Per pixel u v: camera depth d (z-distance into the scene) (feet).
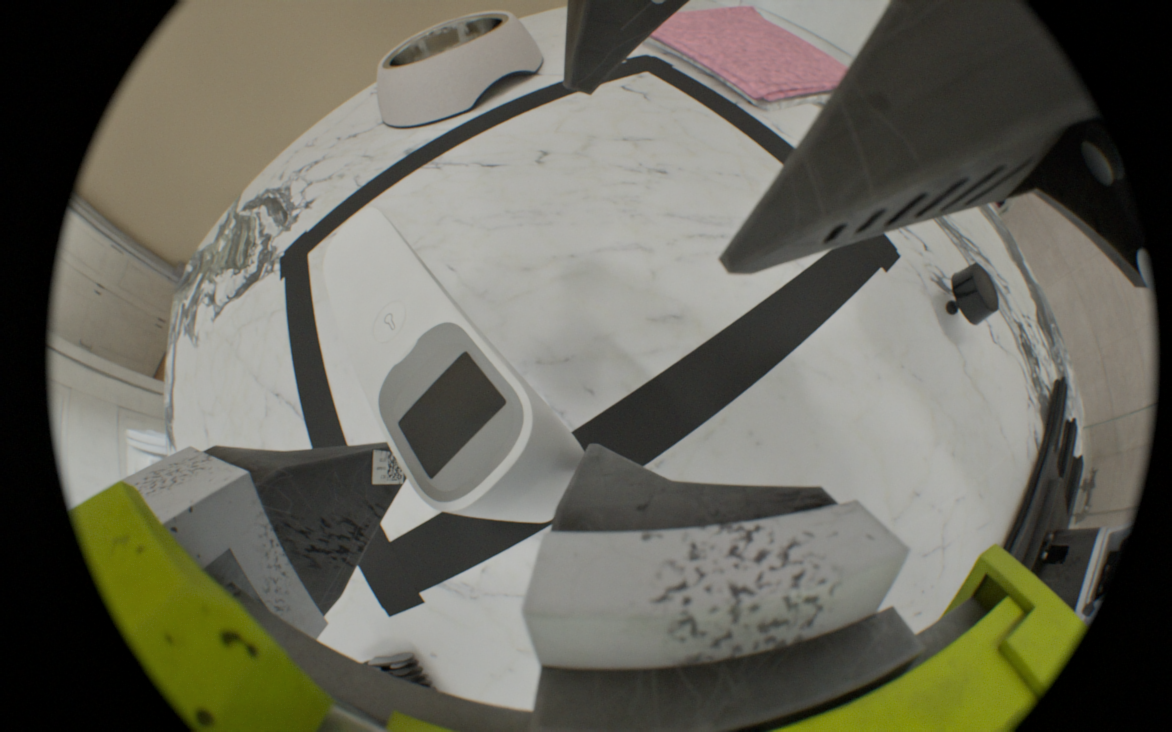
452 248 0.653
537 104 0.801
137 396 1.169
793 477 0.499
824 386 0.542
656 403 0.546
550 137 0.747
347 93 0.958
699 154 0.713
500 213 0.674
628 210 0.662
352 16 0.633
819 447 0.511
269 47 0.466
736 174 0.691
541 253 0.637
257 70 0.508
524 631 0.439
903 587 0.404
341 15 0.592
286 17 0.407
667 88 0.813
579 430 0.538
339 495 0.190
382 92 0.716
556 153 0.725
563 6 1.151
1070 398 0.439
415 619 0.439
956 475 0.460
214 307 0.683
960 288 0.478
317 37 0.606
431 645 0.423
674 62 0.876
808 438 0.517
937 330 0.562
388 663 0.362
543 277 0.621
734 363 0.560
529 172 0.708
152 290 3.057
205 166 0.611
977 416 0.492
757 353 0.564
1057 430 0.370
